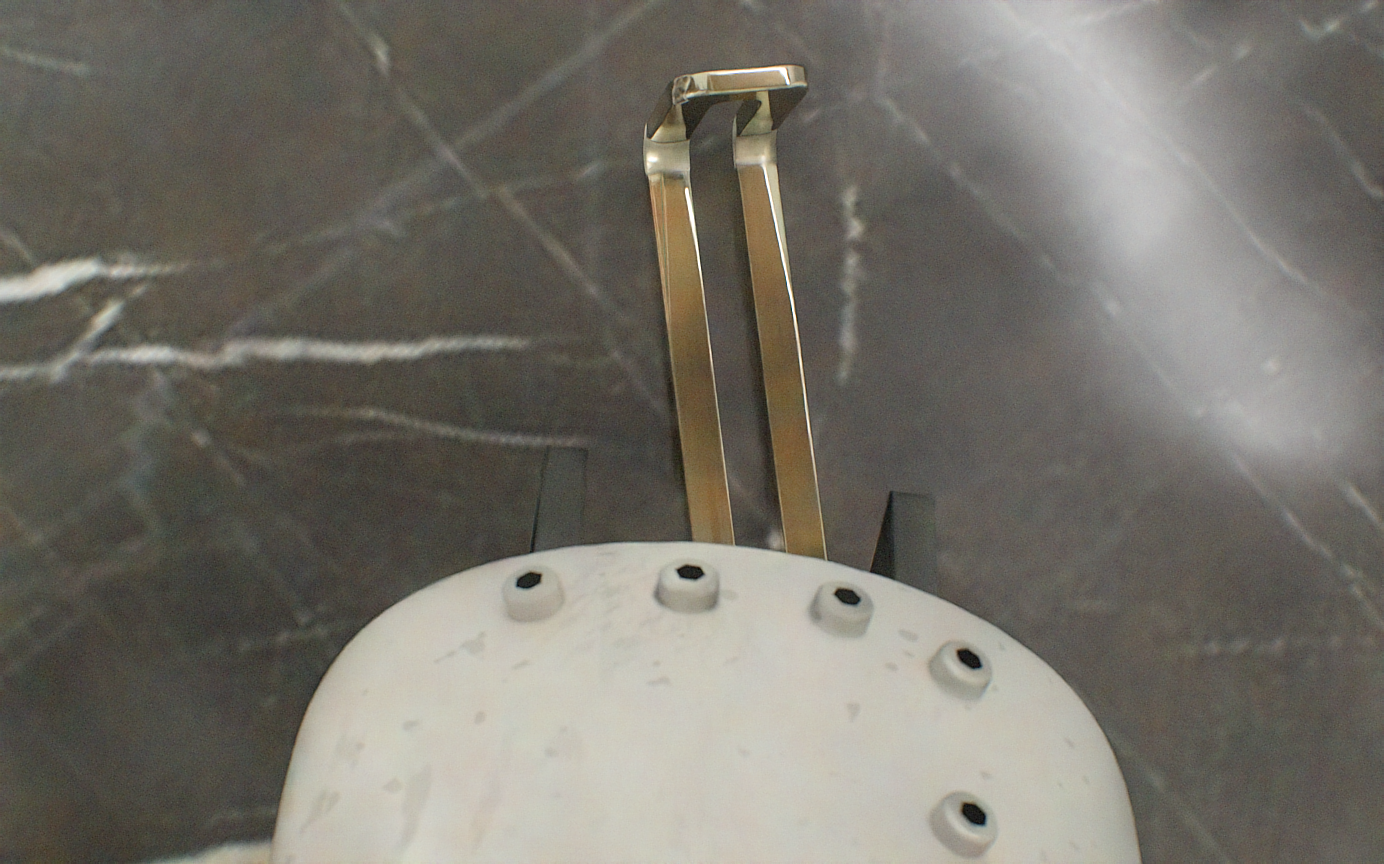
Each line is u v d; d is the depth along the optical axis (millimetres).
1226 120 317
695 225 303
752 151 305
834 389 306
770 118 295
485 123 304
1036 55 314
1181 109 316
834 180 309
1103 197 314
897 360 308
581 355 303
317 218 300
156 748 291
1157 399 312
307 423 297
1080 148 314
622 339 304
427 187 302
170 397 296
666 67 308
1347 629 312
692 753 207
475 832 202
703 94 280
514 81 305
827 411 306
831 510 305
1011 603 306
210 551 294
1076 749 226
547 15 307
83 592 292
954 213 311
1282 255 316
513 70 305
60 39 298
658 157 303
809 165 309
